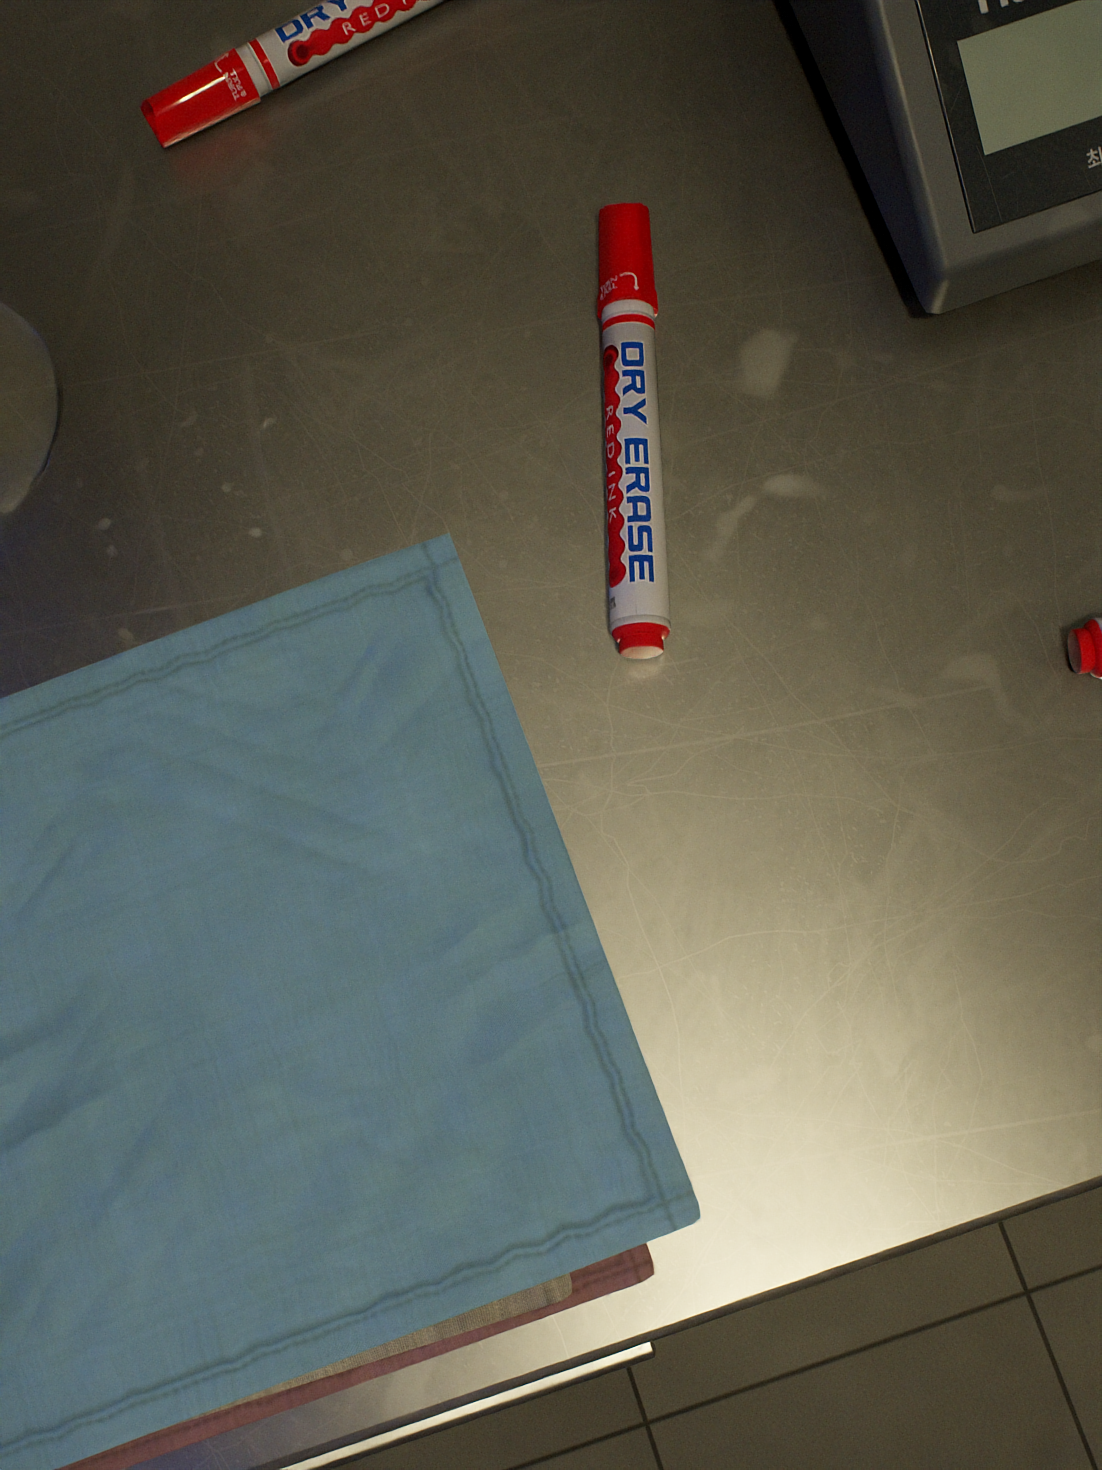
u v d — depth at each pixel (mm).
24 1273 451
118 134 537
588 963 462
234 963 466
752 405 499
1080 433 489
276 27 526
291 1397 440
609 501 482
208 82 520
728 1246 443
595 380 504
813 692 477
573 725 480
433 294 515
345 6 523
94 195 532
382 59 536
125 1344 444
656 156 521
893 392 496
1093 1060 447
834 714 475
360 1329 441
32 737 487
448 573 492
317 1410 441
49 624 499
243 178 530
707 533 490
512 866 469
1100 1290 1257
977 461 489
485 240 518
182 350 517
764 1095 451
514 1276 442
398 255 519
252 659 488
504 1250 444
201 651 490
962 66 451
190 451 509
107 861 476
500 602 490
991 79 452
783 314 505
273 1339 442
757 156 518
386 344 512
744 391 500
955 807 466
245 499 504
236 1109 457
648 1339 440
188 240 526
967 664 475
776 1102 451
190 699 487
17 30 549
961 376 496
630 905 466
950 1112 447
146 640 495
